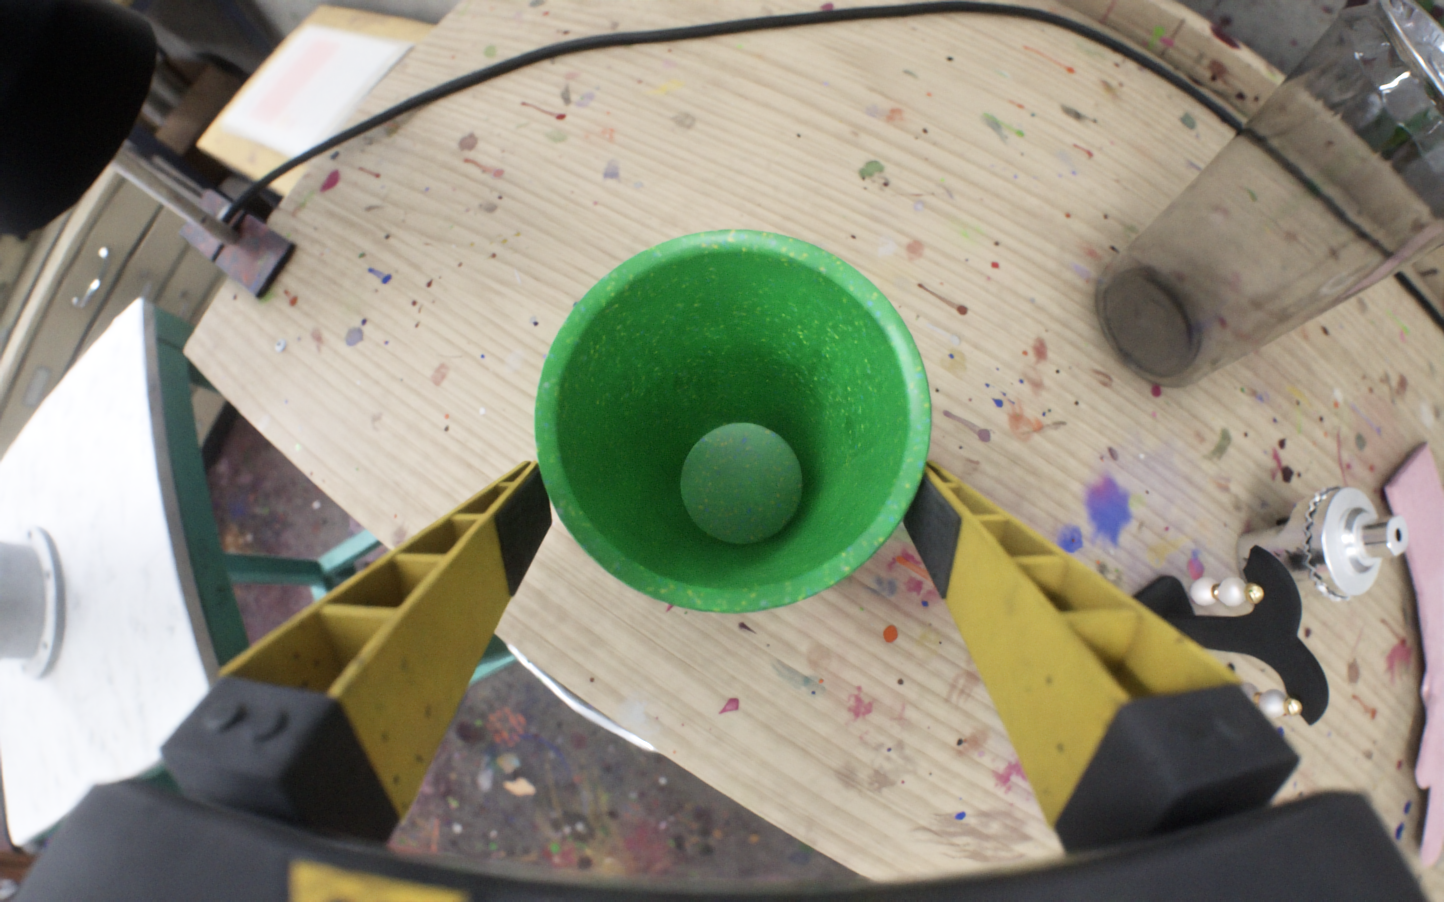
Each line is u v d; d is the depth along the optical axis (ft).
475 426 0.770
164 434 1.040
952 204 0.765
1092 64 0.796
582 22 0.901
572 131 0.849
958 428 0.708
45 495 1.019
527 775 3.433
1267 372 0.674
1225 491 0.654
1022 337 0.721
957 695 0.650
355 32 2.245
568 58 0.885
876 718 0.655
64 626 0.944
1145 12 0.726
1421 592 0.538
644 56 0.868
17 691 0.935
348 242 0.857
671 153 0.822
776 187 0.794
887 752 0.646
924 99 0.804
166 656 0.899
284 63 2.257
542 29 0.908
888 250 0.760
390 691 0.207
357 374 0.806
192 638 0.902
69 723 0.899
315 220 0.877
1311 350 0.670
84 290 2.358
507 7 0.934
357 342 0.817
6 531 1.026
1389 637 0.572
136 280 2.673
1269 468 0.650
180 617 0.909
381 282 0.832
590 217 0.813
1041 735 0.211
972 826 0.618
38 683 0.929
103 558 0.958
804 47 0.843
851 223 0.773
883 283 0.752
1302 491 0.637
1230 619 0.496
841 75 0.825
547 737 3.467
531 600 0.720
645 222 0.802
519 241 0.818
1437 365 0.628
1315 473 0.638
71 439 1.034
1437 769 0.466
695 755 0.667
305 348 0.827
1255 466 0.654
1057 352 0.712
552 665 0.703
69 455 1.026
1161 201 0.738
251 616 3.812
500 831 3.378
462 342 0.796
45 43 0.347
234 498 4.008
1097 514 0.670
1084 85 0.789
